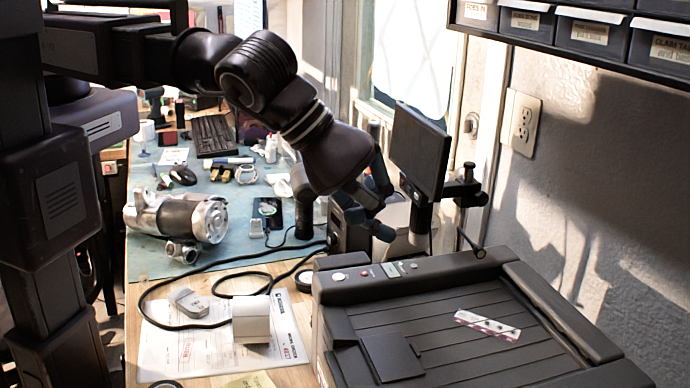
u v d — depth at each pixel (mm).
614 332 751
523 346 592
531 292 655
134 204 1161
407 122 779
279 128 531
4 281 646
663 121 644
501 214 1028
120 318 2021
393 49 1486
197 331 844
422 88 1345
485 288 713
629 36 524
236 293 953
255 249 1104
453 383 539
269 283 967
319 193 552
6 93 566
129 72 626
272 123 535
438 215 1332
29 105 602
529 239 947
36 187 594
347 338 610
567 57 606
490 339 608
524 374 547
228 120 2025
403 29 1411
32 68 598
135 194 1081
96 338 761
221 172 1481
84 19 663
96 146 831
